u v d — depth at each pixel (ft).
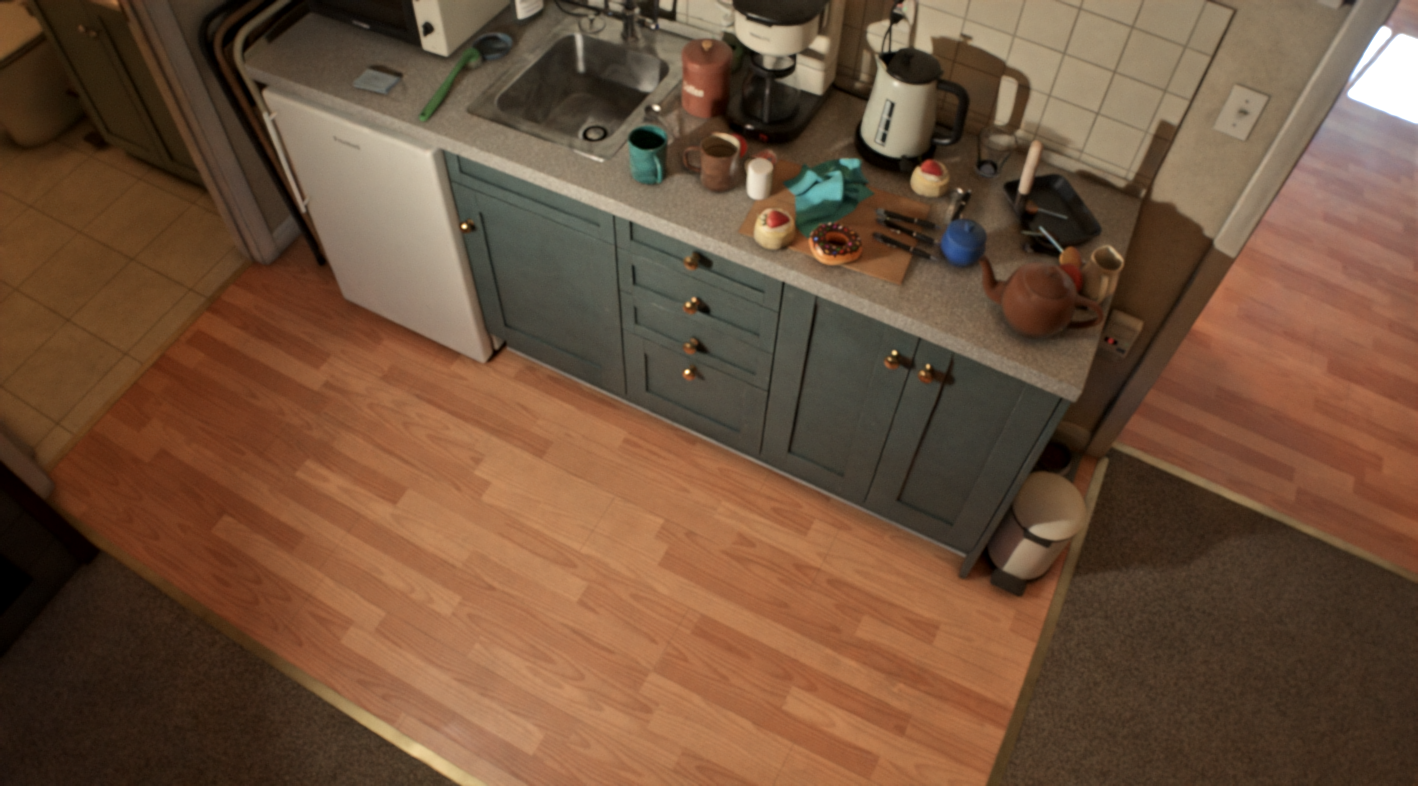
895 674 7.653
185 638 7.602
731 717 7.427
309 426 8.821
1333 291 10.223
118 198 10.519
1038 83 6.293
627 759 7.218
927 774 7.198
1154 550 8.325
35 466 8.090
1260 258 10.462
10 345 9.274
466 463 8.650
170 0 7.457
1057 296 5.456
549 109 7.622
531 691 7.495
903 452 7.159
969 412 6.480
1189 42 5.533
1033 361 5.677
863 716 7.453
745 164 6.452
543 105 7.521
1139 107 6.044
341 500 8.394
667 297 7.132
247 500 8.358
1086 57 5.968
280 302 9.661
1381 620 7.952
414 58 7.193
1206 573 8.202
